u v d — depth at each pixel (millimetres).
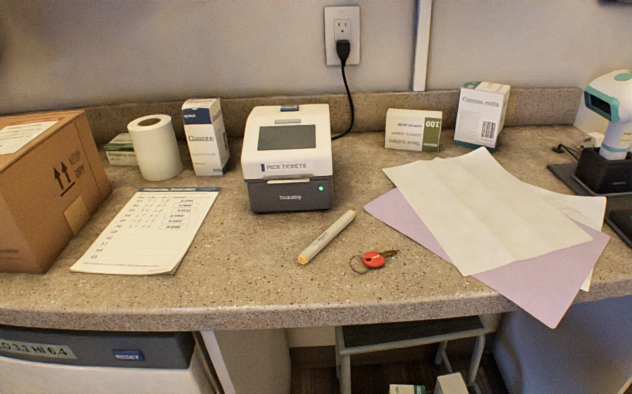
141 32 710
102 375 474
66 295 411
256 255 476
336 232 502
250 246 492
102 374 473
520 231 499
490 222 517
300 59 757
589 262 442
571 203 558
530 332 1021
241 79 771
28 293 410
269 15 712
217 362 503
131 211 565
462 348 1280
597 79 526
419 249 479
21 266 433
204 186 632
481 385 1179
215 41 729
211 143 631
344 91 796
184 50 734
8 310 391
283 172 516
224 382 529
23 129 484
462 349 1283
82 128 542
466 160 691
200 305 404
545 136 786
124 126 785
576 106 821
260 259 469
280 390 983
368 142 777
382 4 713
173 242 498
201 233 518
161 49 730
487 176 634
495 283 422
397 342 851
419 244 488
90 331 439
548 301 396
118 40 714
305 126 540
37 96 756
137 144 616
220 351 491
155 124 622
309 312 406
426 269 447
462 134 736
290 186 528
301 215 551
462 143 744
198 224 533
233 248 489
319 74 775
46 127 485
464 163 680
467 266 448
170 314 398
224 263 464
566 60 786
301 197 538
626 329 647
